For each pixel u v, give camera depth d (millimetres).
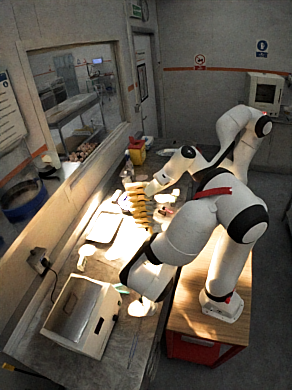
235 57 2707
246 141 1003
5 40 656
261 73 2575
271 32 2296
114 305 848
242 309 855
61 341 667
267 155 2930
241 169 1041
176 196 1529
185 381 1255
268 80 2346
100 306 770
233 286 623
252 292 1735
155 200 1514
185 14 2505
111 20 1436
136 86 2181
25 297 918
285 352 1264
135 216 1164
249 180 3039
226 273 623
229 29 2470
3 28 628
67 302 719
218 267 642
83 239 1301
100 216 1450
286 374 1134
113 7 1422
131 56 1869
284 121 2529
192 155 835
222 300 808
